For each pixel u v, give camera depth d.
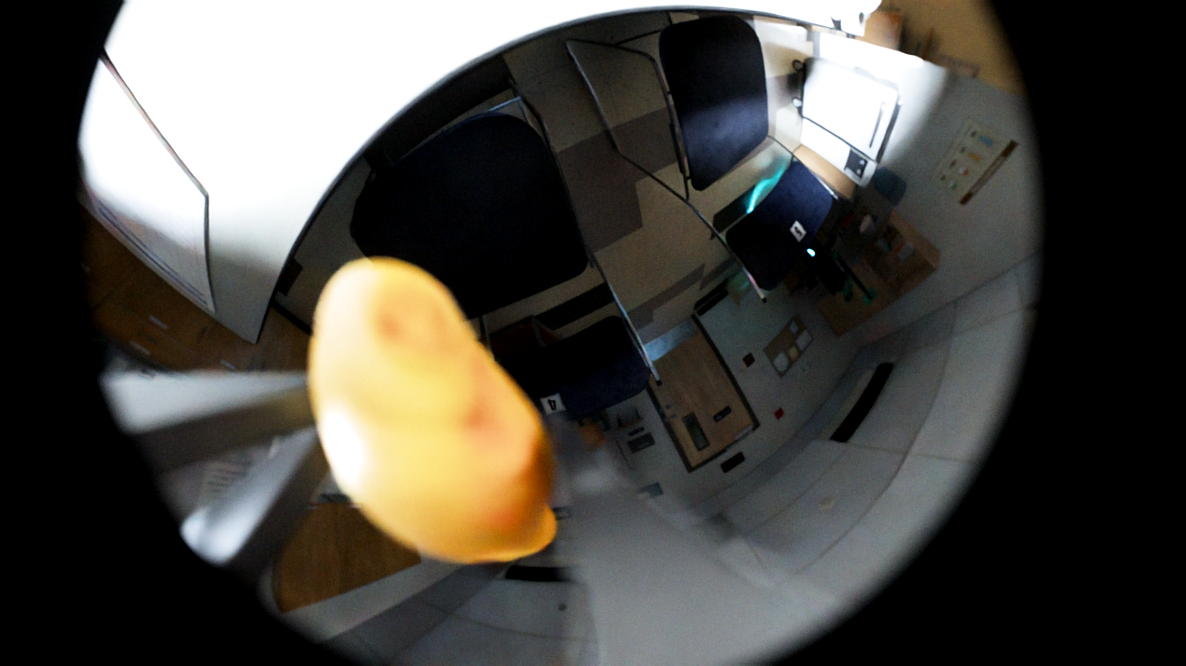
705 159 0.532
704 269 1.996
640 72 0.766
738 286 2.476
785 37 0.662
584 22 0.067
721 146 0.525
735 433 1.336
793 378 1.354
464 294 0.560
